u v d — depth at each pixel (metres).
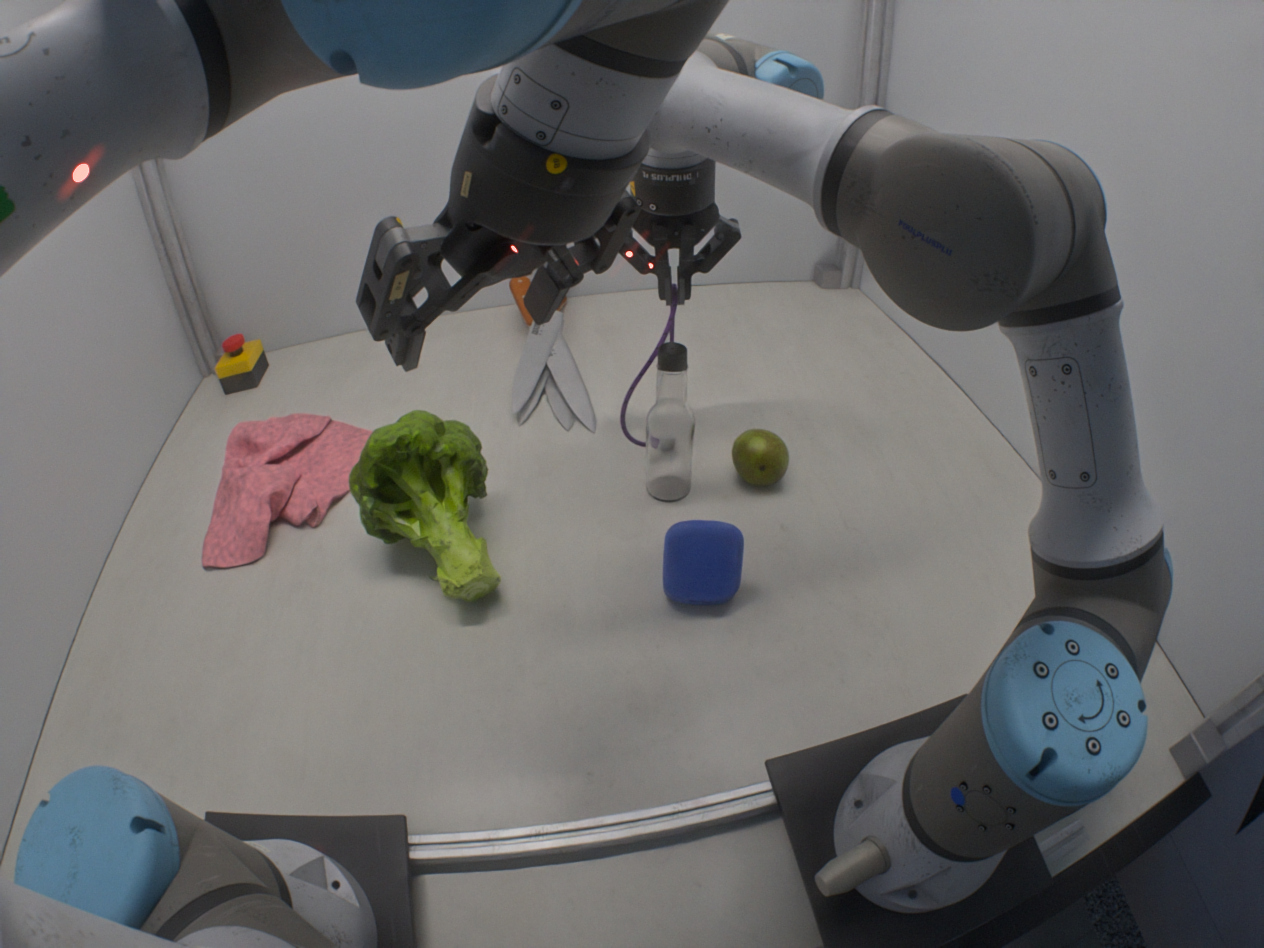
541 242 0.229
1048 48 0.431
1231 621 0.355
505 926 0.318
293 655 0.472
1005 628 0.488
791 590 0.534
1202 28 0.256
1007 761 0.196
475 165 0.202
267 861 0.242
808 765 0.385
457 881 0.341
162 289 0.700
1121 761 0.172
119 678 0.425
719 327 0.888
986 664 0.462
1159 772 0.350
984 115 0.575
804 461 0.664
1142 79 0.336
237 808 0.356
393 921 0.293
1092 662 0.209
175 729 0.398
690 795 0.396
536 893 0.339
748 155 0.234
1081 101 0.420
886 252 0.194
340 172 0.730
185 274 0.719
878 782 0.327
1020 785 0.190
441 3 0.066
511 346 0.852
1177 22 0.275
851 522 0.594
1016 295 0.167
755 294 0.978
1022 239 0.154
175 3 0.077
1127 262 0.436
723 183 0.879
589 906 0.333
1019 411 0.663
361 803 0.378
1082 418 0.236
